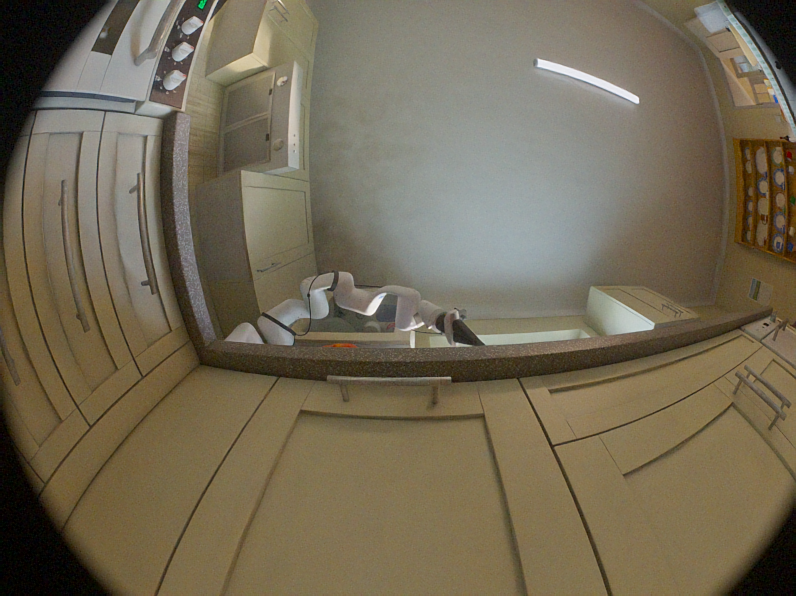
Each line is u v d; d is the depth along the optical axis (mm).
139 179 175
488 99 1397
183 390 291
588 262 1830
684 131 1214
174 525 85
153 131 186
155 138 197
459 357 363
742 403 141
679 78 909
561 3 857
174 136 220
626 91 1157
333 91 1368
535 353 360
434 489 205
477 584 101
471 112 1445
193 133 639
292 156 929
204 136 716
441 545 143
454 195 1677
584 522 132
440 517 173
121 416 152
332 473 219
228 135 818
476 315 1951
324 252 1825
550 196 1652
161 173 241
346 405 319
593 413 266
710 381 232
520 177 1612
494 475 215
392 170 1614
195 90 531
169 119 204
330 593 88
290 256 1255
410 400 331
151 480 118
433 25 1133
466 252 1824
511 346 385
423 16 1091
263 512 153
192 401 273
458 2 1005
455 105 1427
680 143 1288
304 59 978
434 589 100
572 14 906
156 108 159
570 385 331
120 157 140
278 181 1054
